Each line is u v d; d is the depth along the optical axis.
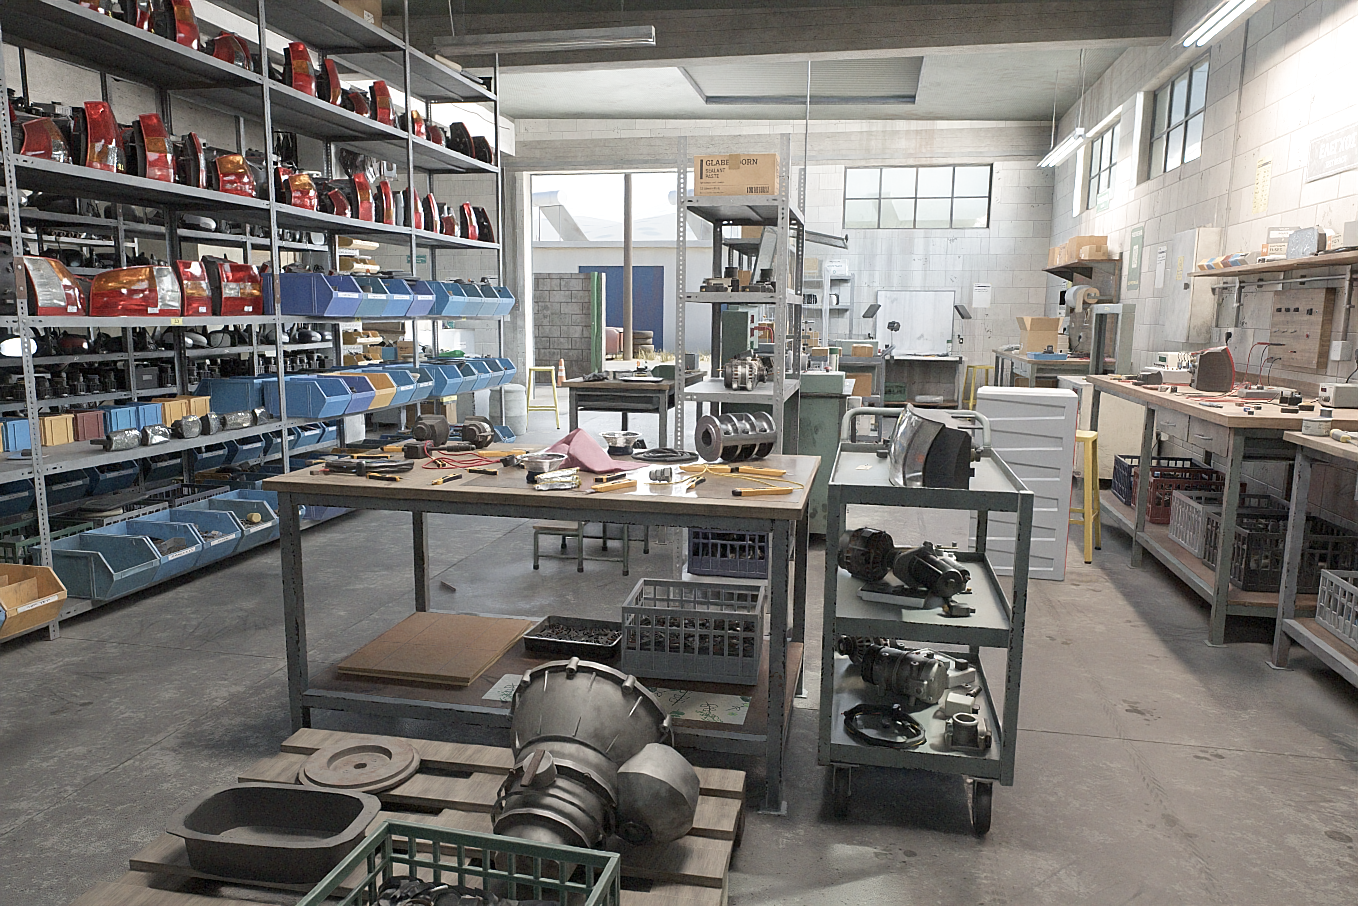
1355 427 3.387
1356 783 2.571
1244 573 3.697
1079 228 9.736
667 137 12.133
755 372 3.971
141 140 4.033
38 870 2.113
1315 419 3.212
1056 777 2.587
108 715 2.915
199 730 2.819
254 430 4.688
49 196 5.505
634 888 2.069
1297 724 2.940
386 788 2.181
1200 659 3.490
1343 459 2.996
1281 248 4.523
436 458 2.802
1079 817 2.382
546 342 16.292
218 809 1.983
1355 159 4.125
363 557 4.796
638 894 1.814
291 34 5.825
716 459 2.859
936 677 2.599
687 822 1.913
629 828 1.898
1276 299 4.765
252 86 4.690
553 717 1.924
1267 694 3.172
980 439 4.527
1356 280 4.057
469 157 7.001
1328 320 4.278
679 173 3.762
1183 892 2.076
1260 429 3.484
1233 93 5.611
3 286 3.791
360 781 2.172
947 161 11.478
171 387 6.245
